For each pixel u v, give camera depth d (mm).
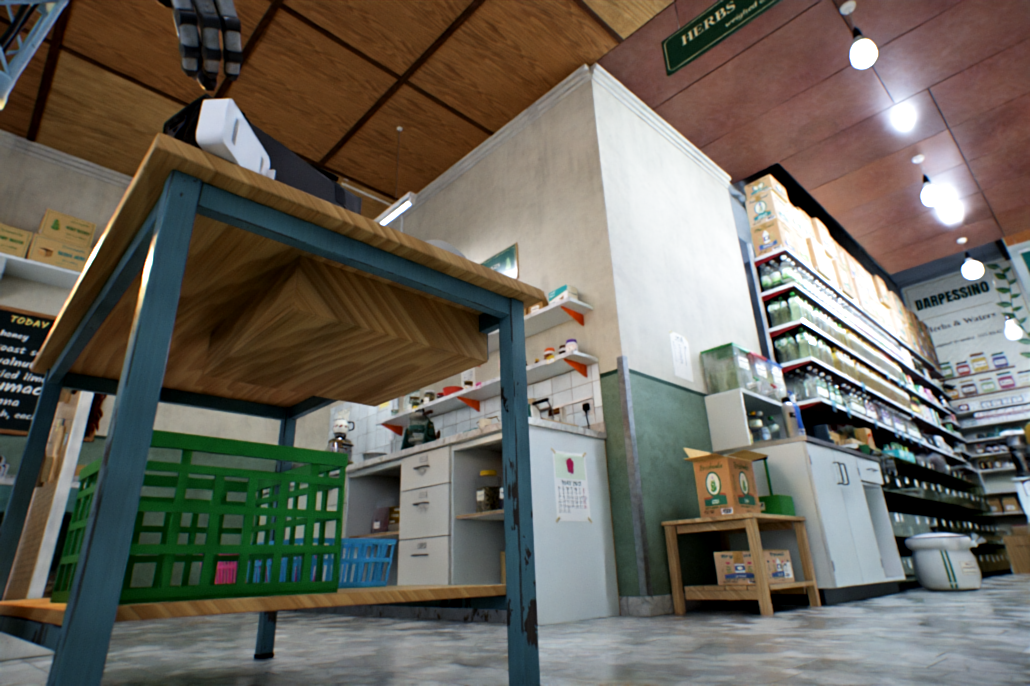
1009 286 8303
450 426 4080
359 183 4983
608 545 2861
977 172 5153
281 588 848
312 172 1333
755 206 5048
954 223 5927
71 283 4224
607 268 3371
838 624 2057
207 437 833
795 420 3270
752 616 2466
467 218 4560
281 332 1104
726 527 2747
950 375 8550
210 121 819
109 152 4528
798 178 5137
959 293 8707
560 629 2247
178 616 705
